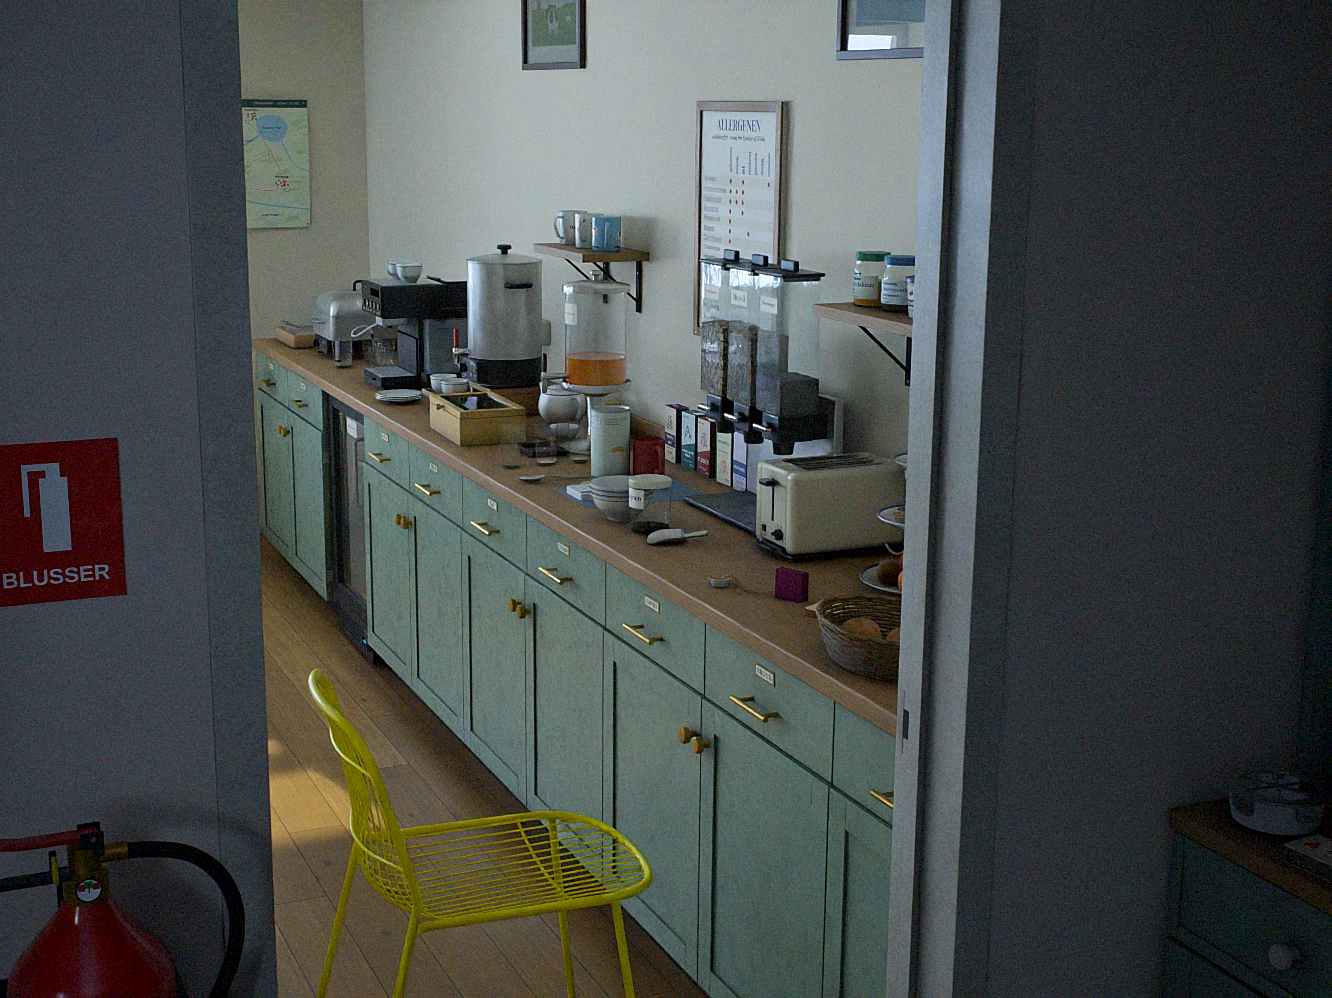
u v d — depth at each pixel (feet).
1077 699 7.638
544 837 14.792
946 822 7.584
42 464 5.655
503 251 17.393
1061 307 7.189
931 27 7.201
